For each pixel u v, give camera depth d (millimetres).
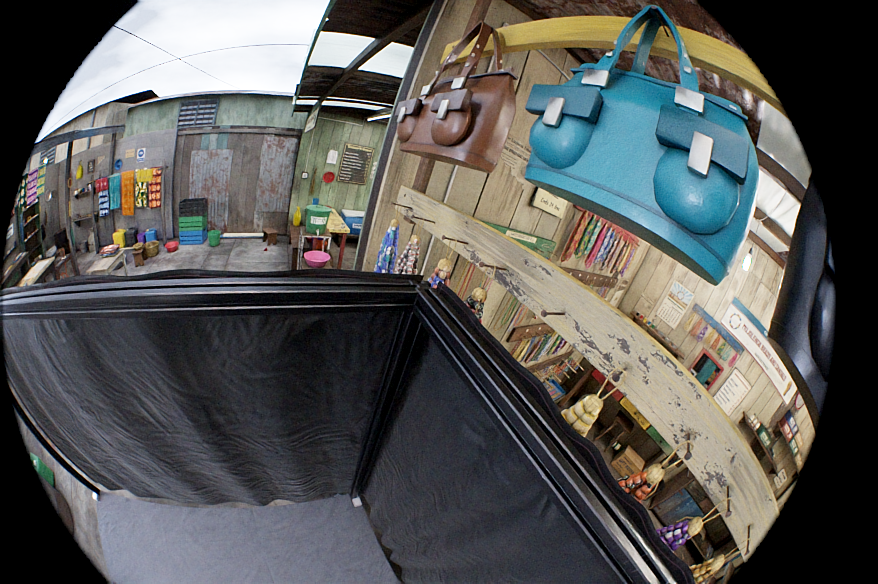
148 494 366
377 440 511
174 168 2746
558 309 279
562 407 2689
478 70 497
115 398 206
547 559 168
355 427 518
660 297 1970
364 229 735
